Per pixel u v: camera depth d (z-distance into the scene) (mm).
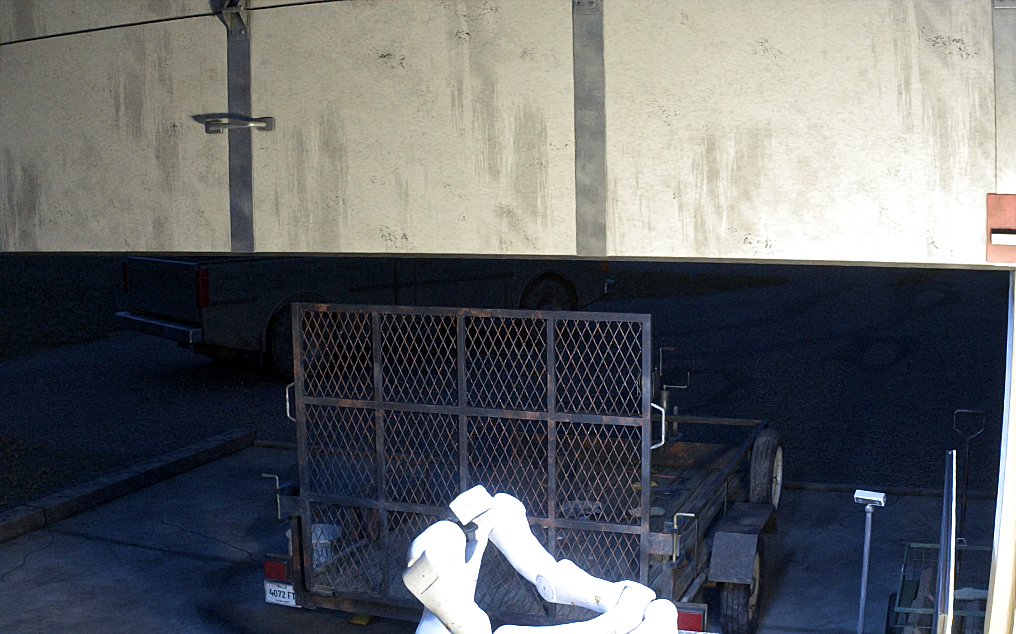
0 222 3324
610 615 2768
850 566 6262
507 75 2685
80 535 7027
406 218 2823
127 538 6994
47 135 3216
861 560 6348
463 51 2718
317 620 5721
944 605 2078
